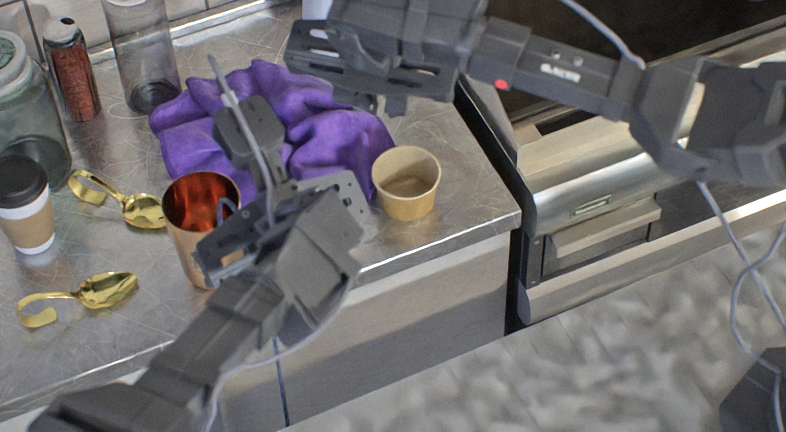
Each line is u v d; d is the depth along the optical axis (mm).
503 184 1588
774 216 1787
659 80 1119
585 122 1578
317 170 1558
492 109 1593
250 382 1625
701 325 1461
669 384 1420
